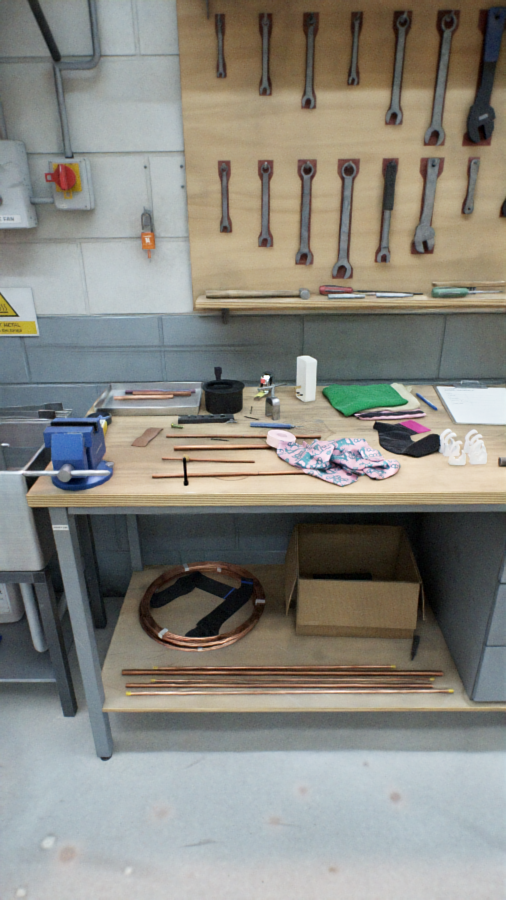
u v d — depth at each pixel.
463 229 1.631
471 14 1.414
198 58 1.458
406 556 1.820
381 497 1.189
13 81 1.499
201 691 1.550
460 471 1.266
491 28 1.408
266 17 1.394
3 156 1.500
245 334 1.788
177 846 1.397
